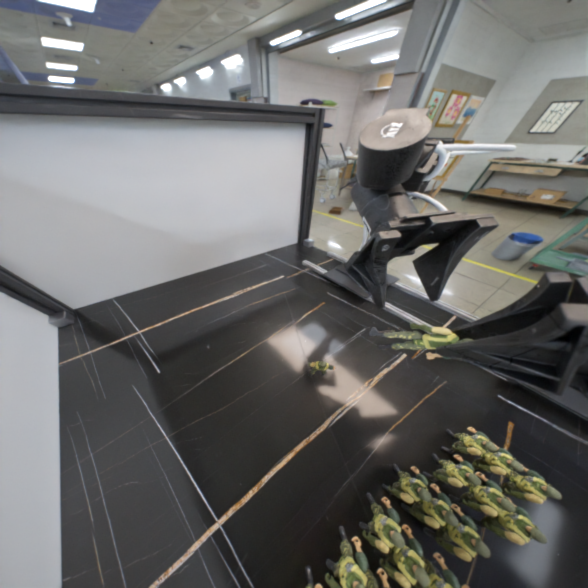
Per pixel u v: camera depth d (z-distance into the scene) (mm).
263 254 905
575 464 339
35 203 423
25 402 350
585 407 388
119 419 386
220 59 4155
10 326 427
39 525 263
